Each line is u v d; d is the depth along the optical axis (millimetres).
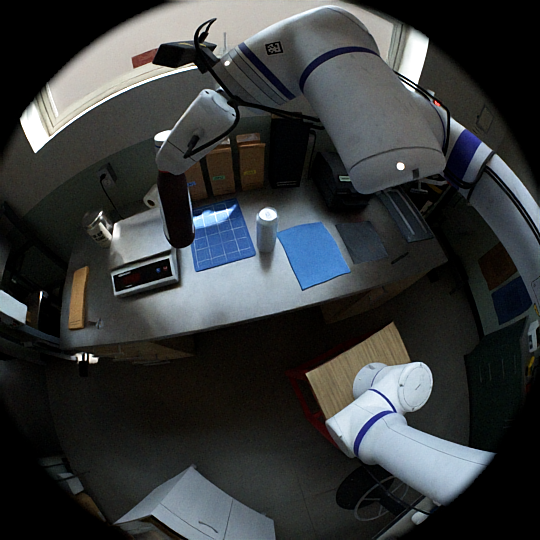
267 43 91
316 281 659
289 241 724
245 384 1312
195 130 146
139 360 1121
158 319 596
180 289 642
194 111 137
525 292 622
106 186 633
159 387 1260
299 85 128
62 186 530
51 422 842
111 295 622
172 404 1213
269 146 781
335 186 692
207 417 1193
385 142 100
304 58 94
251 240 721
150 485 834
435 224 1839
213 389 1287
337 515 732
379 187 128
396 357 721
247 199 814
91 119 368
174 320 598
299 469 1015
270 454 1080
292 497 885
